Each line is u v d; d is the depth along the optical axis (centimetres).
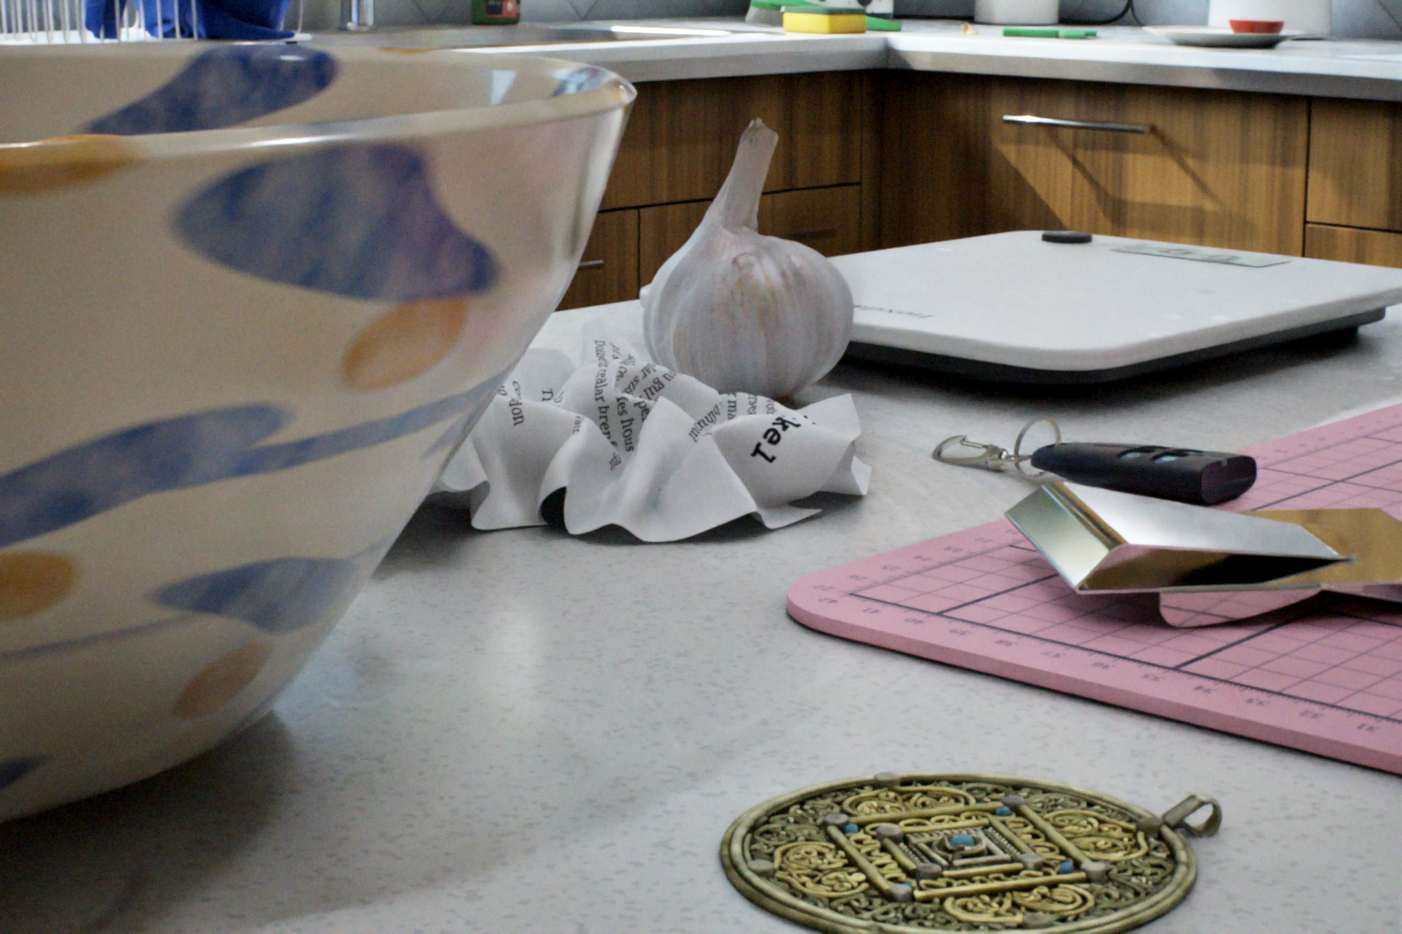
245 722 35.1
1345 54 276.2
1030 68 289.9
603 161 34.3
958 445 60.2
